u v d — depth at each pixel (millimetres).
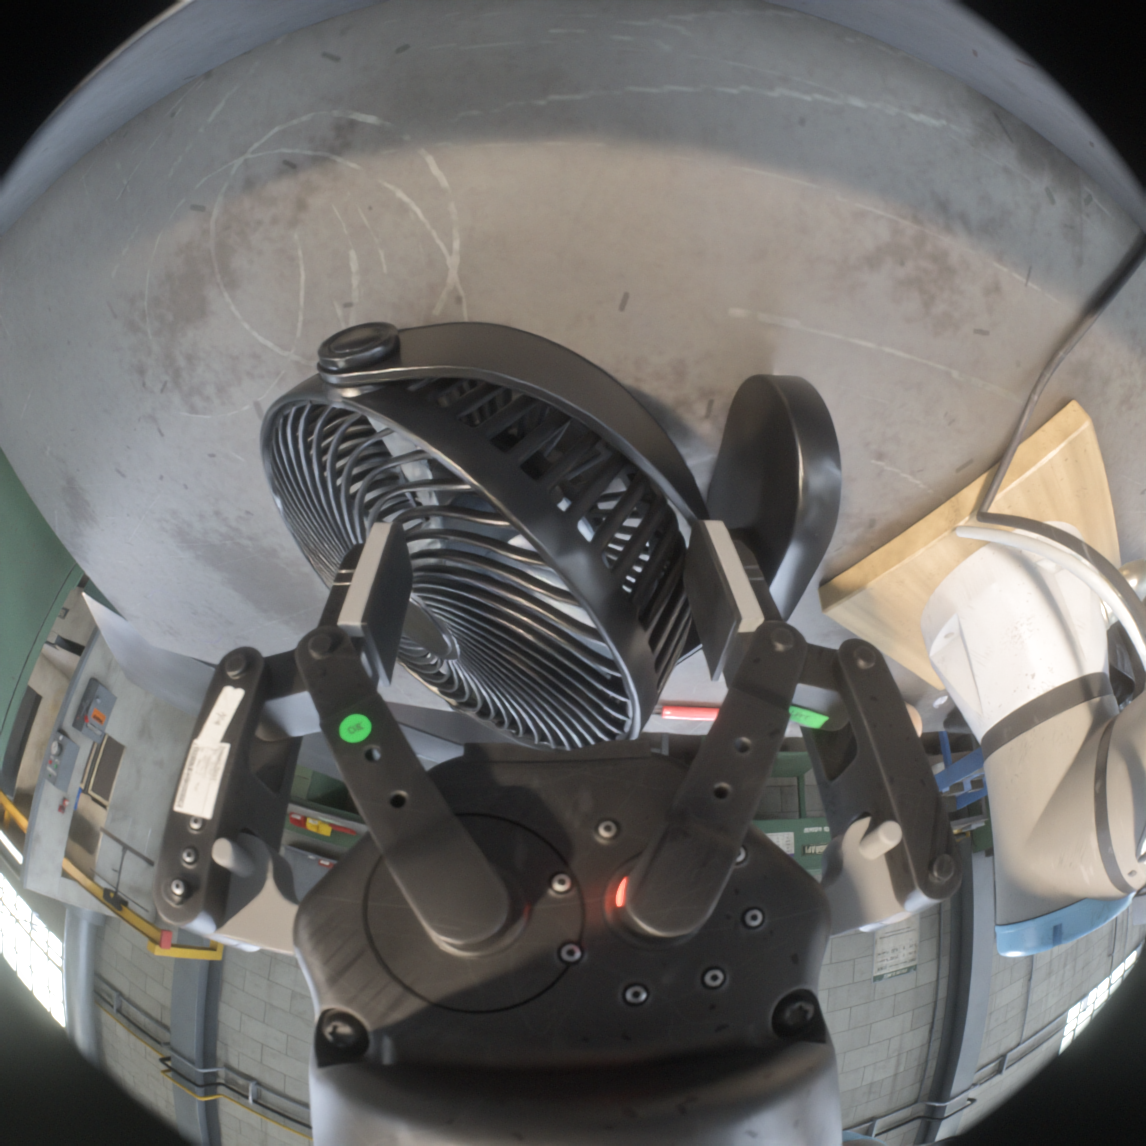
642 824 70
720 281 147
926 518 210
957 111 71
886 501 210
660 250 142
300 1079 1689
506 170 123
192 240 132
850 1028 2008
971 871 2509
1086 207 69
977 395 156
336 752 70
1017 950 103
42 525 425
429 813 64
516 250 146
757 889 61
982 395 155
